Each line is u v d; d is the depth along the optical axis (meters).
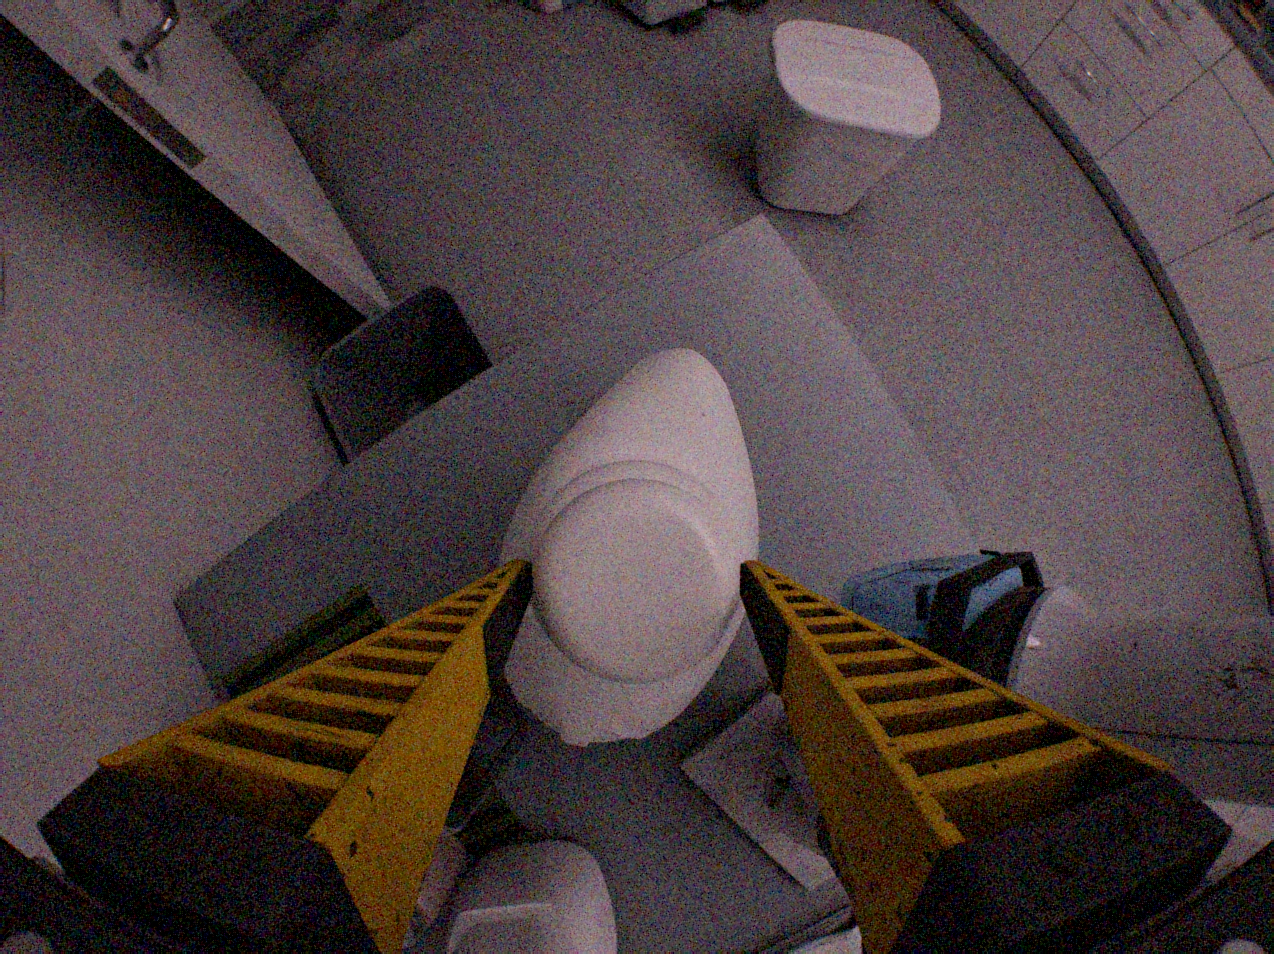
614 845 0.372
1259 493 1.197
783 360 0.409
